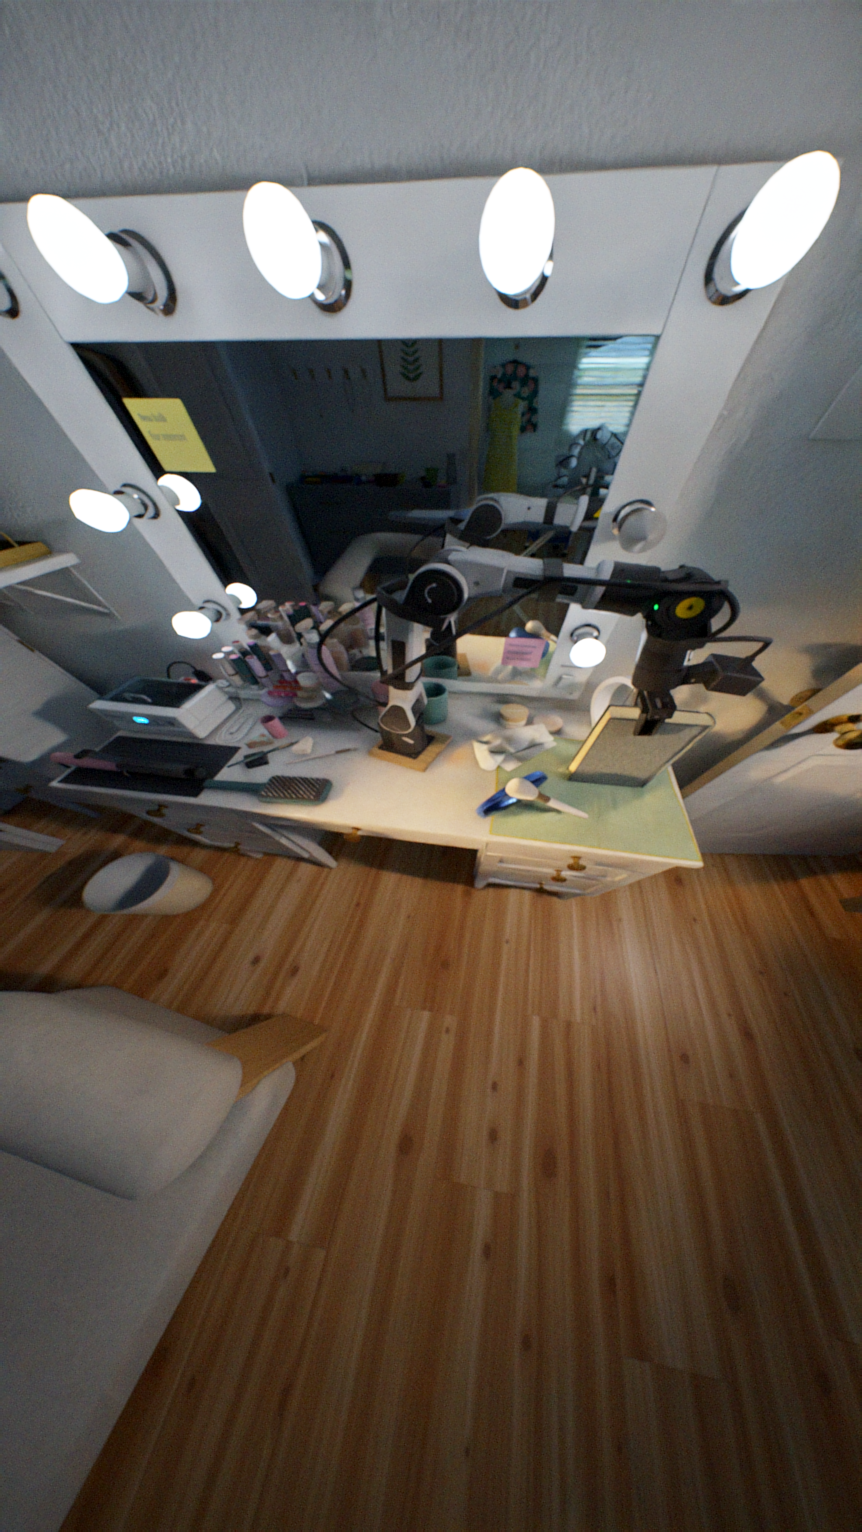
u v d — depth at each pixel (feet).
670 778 2.199
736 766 2.304
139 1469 1.797
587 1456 1.825
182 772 2.038
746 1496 1.760
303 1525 1.709
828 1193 2.443
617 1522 1.717
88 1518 1.717
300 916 3.751
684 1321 2.097
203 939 3.584
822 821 3.205
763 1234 2.320
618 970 3.407
